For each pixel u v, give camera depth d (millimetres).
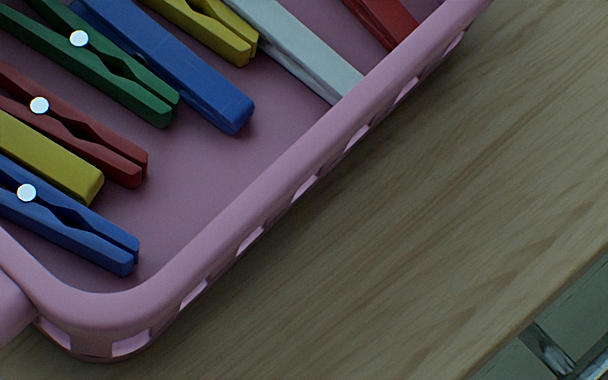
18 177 505
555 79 561
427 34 468
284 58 540
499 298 524
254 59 546
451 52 553
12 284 425
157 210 519
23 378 495
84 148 512
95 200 518
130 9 530
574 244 535
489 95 555
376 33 550
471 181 541
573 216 540
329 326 514
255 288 516
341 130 452
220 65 543
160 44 528
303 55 533
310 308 516
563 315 751
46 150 509
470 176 541
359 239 527
